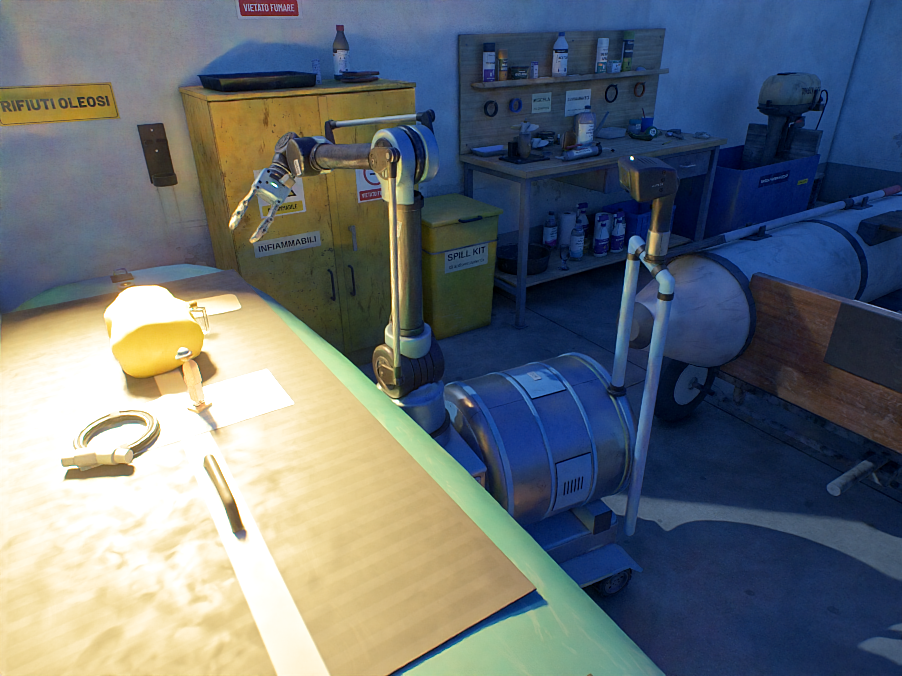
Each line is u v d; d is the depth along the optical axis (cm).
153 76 261.3
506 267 364.9
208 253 300.8
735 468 238.2
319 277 282.6
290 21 281.8
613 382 164.1
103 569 86.8
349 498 98.7
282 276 272.6
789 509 217.8
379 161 118.3
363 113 264.6
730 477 233.5
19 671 73.4
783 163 413.4
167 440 113.6
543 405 159.3
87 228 269.2
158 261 289.9
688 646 170.7
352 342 305.8
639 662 75.7
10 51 234.1
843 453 245.6
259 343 148.5
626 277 150.5
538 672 72.5
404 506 96.9
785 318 186.2
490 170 337.8
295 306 281.6
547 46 358.5
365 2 296.5
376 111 267.4
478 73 340.7
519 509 154.9
